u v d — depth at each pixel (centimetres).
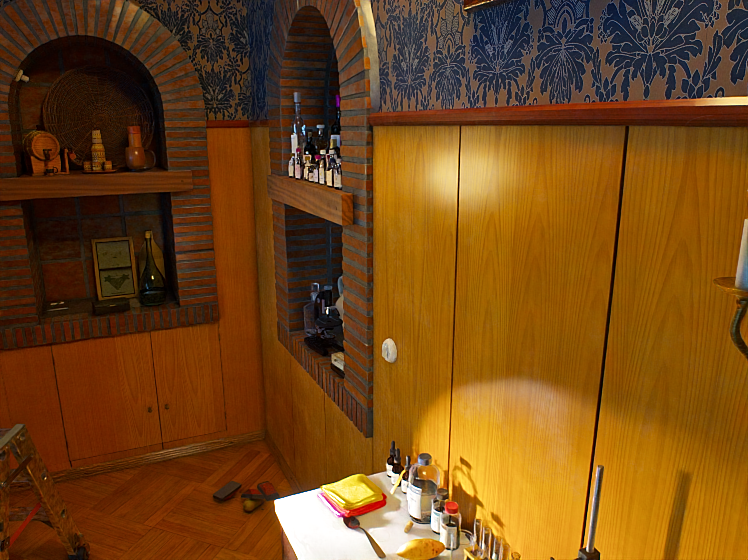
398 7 156.5
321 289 277.9
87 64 302.8
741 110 73.3
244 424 347.5
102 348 303.4
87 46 300.9
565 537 115.5
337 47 187.9
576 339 107.2
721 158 77.8
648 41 88.0
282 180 243.7
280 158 258.0
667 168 85.7
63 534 239.3
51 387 297.0
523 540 128.5
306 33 233.2
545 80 109.4
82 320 293.8
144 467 322.7
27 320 283.1
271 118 265.0
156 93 299.5
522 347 121.9
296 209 263.5
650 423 93.7
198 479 312.0
